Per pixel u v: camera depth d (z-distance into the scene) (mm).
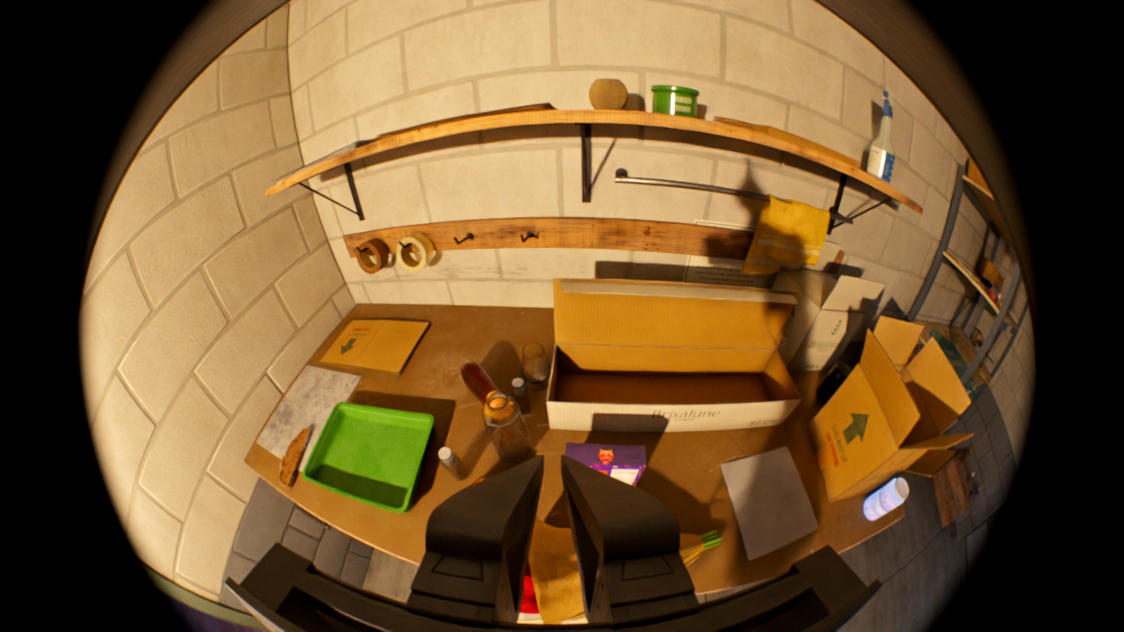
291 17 253
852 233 600
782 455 493
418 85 525
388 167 681
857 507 337
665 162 619
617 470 425
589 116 374
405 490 484
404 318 940
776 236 596
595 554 80
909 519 594
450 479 515
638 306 592
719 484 476
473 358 782
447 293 963
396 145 417
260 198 513
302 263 745
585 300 597
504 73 513
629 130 581
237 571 251
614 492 78
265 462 468
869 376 347
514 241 791
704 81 466
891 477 301
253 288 548
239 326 502
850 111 371
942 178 291
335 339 864
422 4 363
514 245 799
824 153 330
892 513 274
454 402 667
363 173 690
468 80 525
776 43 337
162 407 198
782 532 363
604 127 584
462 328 885
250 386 536
